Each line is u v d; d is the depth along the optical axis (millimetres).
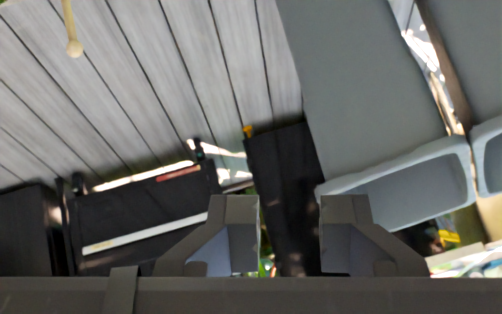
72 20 455
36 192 2726
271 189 2700
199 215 2652
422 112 1070
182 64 2236
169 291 138
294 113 2883
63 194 2808
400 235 2582
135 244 2657
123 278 141
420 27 2455
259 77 2477
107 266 2634
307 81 1170
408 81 1095
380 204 1519
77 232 2700
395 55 1118
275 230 2635
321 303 133
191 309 133
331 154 1109
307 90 1167
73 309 134
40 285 141
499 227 2560
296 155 2745
